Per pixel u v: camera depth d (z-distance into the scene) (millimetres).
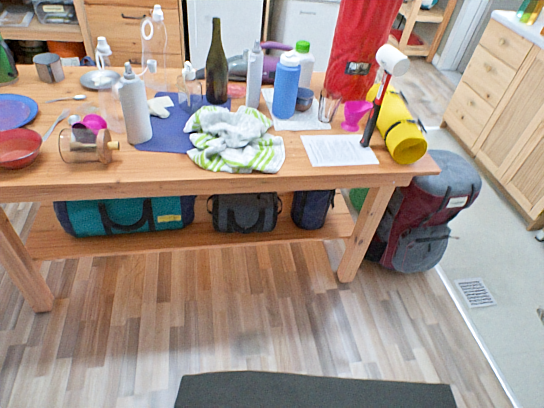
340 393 1422
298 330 1593
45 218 1558
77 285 1632
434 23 3851
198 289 1682
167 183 1076
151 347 1475
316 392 1415
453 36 3565
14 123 1176
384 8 1239
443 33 3721
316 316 1649
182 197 1462
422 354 1577
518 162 2215
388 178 1292
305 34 2512
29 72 1413
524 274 1957
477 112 2519
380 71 3607
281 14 2544
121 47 2369
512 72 2225
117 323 1529
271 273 1786
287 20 2432
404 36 3647
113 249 1483
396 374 1504
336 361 1515
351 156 1247
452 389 1486
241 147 1193
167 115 1280
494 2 3339
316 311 1667
